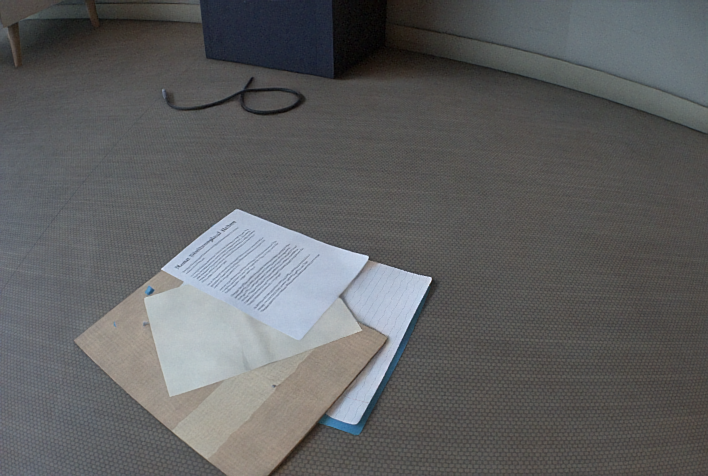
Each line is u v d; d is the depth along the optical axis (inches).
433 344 21.36
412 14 45.82
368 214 28.15
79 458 16.71
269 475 16.76
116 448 17.25
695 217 27.84
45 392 18.92
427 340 21.53
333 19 38.97
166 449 17.41
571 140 34.72
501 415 18.53
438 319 22.41
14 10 47.50
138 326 21.83
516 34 42.10
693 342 20.41
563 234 26.70
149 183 30.87
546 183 30.44
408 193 29.61
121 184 30.90
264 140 34.49
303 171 31.46
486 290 23.68
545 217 27.85
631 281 23.78
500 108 38.28
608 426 17.65
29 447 16.74
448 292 23.65
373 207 28.62
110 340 21.17
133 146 34.59
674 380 18.92
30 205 29.48
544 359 20.47
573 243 26.12
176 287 23.71
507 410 18.68
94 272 24.74
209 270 24.59
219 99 39.87
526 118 37.11
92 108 40.23
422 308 22.93
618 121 37.53
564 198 29.25
